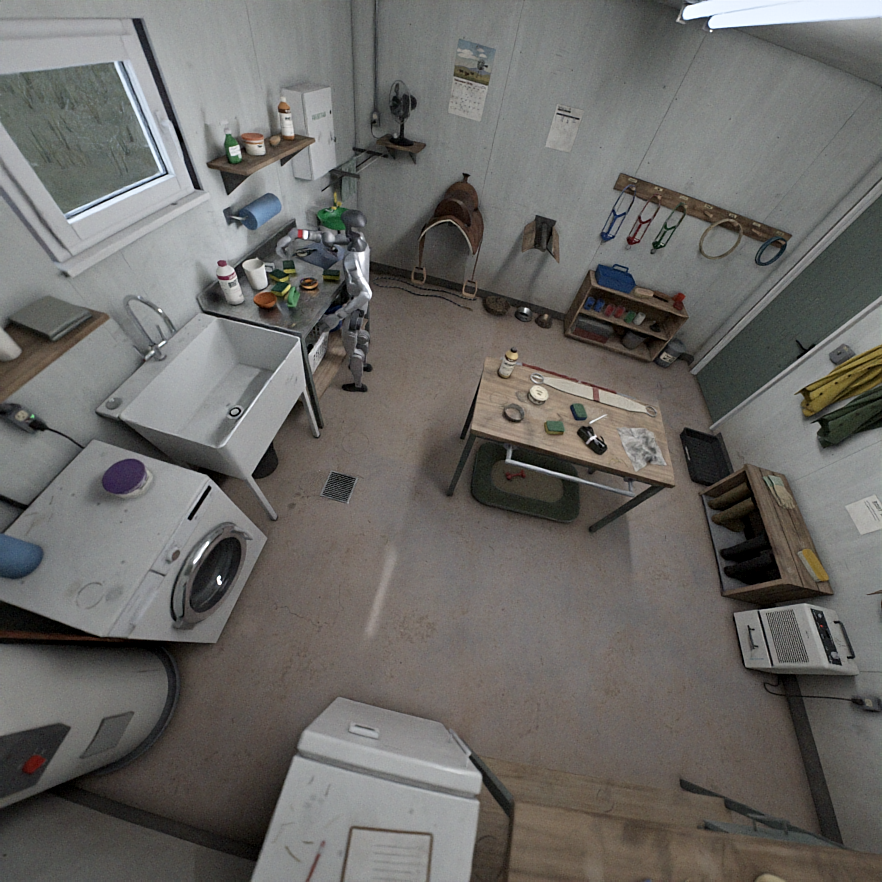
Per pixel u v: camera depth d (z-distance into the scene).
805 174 2.200
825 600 1.806
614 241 2.927
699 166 2.335
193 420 1.636
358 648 1.695
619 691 1.755
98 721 1.020
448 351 3.107
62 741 0.862
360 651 1.688
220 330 1.696
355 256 1.766
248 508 2.008
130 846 1.011
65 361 1.098
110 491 1.060
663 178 2.455
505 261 3.323
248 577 1.792
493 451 2.437
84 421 1.220
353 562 1.943
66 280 1.031
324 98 1.881
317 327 2.413
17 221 0.862
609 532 2.323
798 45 1.594
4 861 0.808
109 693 1.084
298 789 0.790
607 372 3.343
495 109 2.351
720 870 0.773
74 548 1.005
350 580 1.883
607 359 3.470
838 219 2.253
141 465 1.131
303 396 1.968
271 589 1.780
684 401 3.312
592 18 1.869
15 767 0.740
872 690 1.482
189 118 1.269
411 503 2.215
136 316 1.323
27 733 0.776
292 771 0.809
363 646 1.704
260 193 1.827
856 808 1.394
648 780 1.533
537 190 2.741
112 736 1.080
